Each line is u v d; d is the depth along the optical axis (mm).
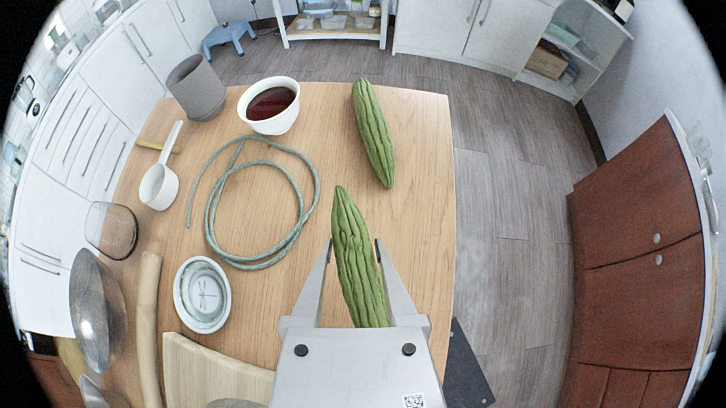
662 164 323
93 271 201
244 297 245
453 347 752
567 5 788
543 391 657
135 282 235
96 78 451
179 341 195
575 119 1212
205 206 282
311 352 84
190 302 228
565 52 1115
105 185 718
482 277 855
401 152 313
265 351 224
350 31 1208
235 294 245
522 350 743
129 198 282
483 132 1096
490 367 726
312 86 356
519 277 853
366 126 285
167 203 268
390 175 280
